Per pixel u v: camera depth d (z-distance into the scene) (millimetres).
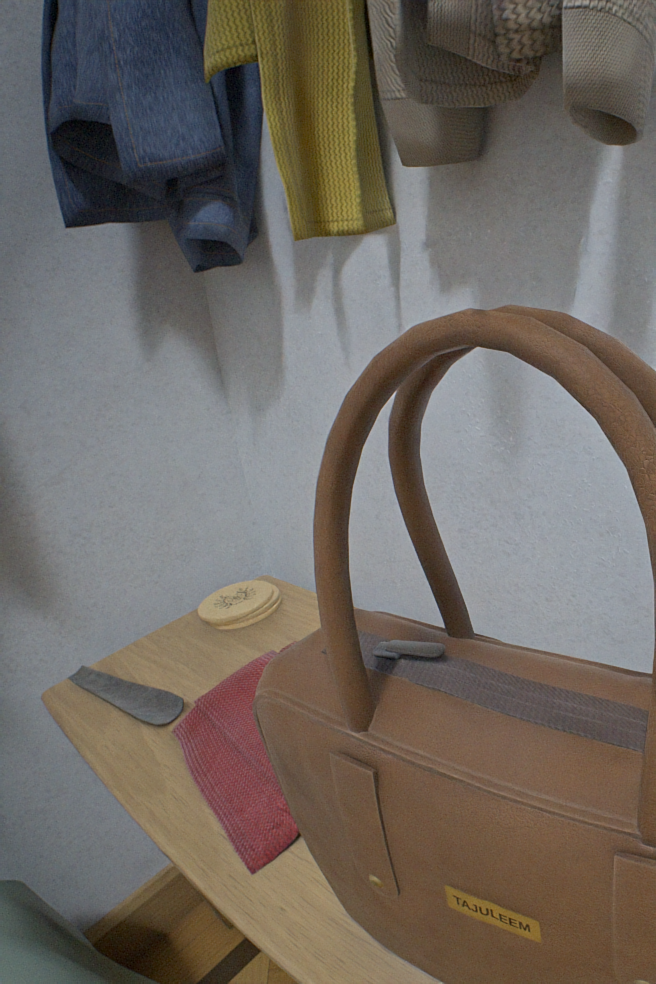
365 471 606
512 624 599
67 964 349
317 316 546
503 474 522
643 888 159
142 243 526
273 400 635
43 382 464
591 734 191
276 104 353
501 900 182
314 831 226
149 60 327
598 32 231
